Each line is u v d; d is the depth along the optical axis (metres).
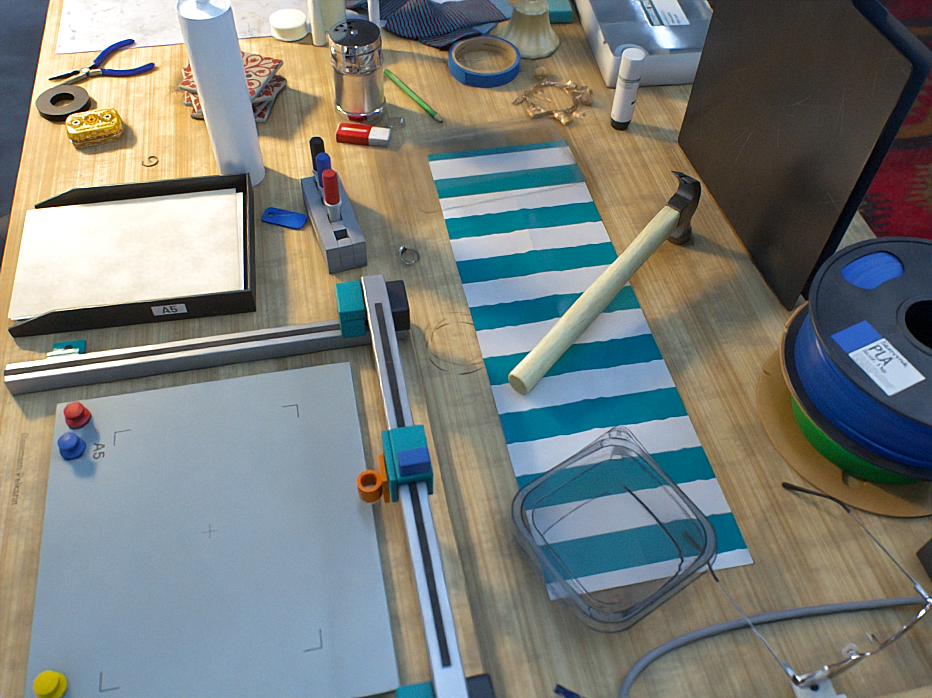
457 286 0.836
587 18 1.108
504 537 0.669
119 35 1.089
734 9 0.814
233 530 0.645
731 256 0.875
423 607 0.552
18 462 0.683
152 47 1.076
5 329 0.783
